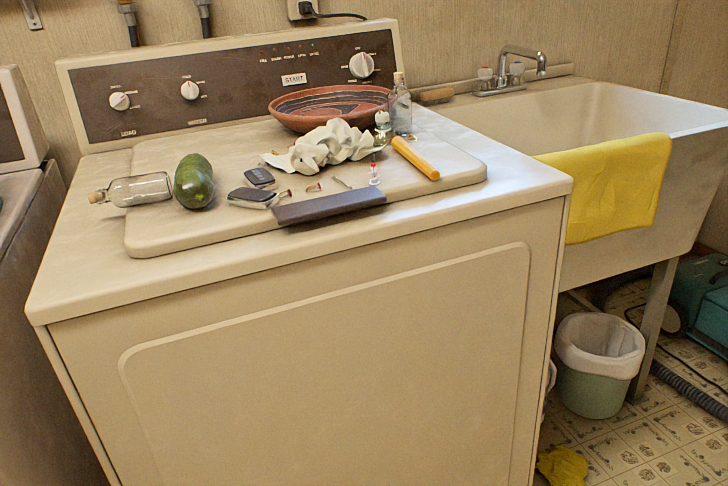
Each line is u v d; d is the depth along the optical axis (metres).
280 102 0.964
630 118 1.365
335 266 0.631
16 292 0.681
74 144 1.173
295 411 0.709
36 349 0.700
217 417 0.665
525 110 1.408
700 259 1.732
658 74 1.688
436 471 0.887
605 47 1.568
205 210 0.651
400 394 0.769
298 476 0.769
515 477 0.992
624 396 1.450
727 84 1.820
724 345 1.564
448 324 0.740
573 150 0.962
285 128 0.951
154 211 0.660
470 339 0.770
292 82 1.061
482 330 0.771
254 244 0.603
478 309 0.748
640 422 1.446
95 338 0.561
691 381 1.564
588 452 1.374
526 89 1.436
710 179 1.129
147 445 0.649
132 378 0.596
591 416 1.461
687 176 1.096
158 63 0.979
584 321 1.515
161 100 0.993
